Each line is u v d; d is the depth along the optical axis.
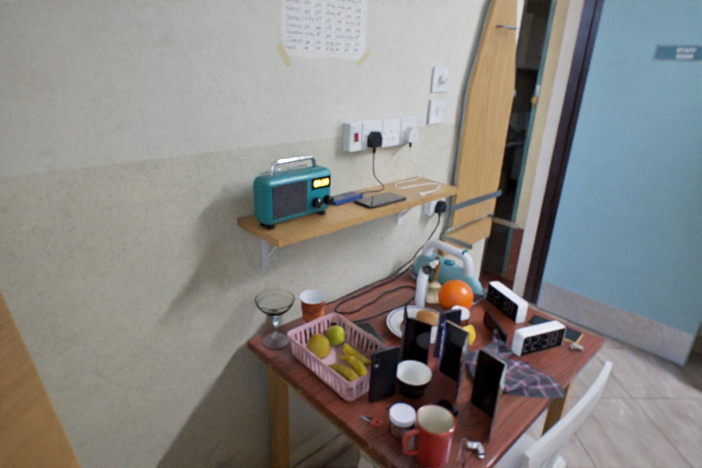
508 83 1.842
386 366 1.058
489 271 3.494
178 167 1.026
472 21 1.625
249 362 1.358
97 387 1.047
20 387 0.323
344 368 1.148
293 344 1.242
